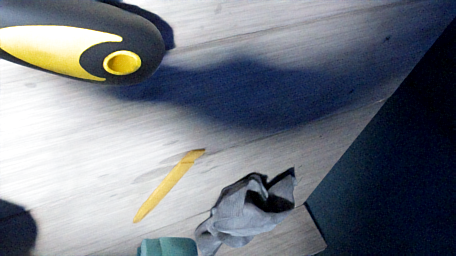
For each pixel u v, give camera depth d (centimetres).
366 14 31.6
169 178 39.1
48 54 18.1
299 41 30.7
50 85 23.6
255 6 25.6
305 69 34.4
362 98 44.6
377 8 31.8
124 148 32.4
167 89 28.6
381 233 73.3
